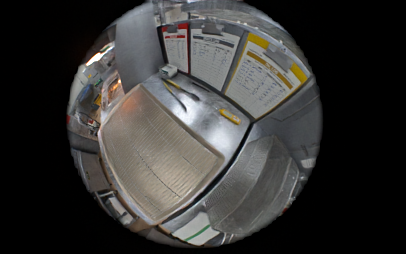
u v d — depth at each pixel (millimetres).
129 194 145
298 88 76
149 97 339
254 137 296
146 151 253
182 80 418
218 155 249
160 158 247
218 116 325
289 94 115
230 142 279
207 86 427
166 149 262
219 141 281
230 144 276
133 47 209
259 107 257
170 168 234
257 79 189
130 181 188
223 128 303
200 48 240
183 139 280
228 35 132
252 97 256
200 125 306
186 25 160
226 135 291
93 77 705
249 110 314
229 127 305
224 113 314
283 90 128
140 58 298
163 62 453
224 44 170
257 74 176
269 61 111
